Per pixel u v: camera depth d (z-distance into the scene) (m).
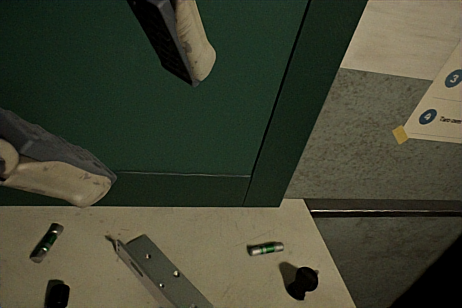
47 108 0.375
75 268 0.400
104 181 0.092
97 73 0.361
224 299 0.408
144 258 0.425
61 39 0.332
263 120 0.443
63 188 0.081
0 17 0.311
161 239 0.461
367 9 0.401
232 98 0.413
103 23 0.331
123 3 0.323
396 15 0.413
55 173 0.075
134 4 0.080
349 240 0.723
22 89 0.357
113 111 0.393
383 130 0.533
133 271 0.407
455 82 0.497
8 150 0.061
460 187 0.675
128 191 0.472
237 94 0.411
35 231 0.429
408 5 0.408
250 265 0.457
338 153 0.547
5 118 0.069
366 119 0.511
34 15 0.315
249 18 0.355
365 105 0.494
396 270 0.858
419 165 0.606
